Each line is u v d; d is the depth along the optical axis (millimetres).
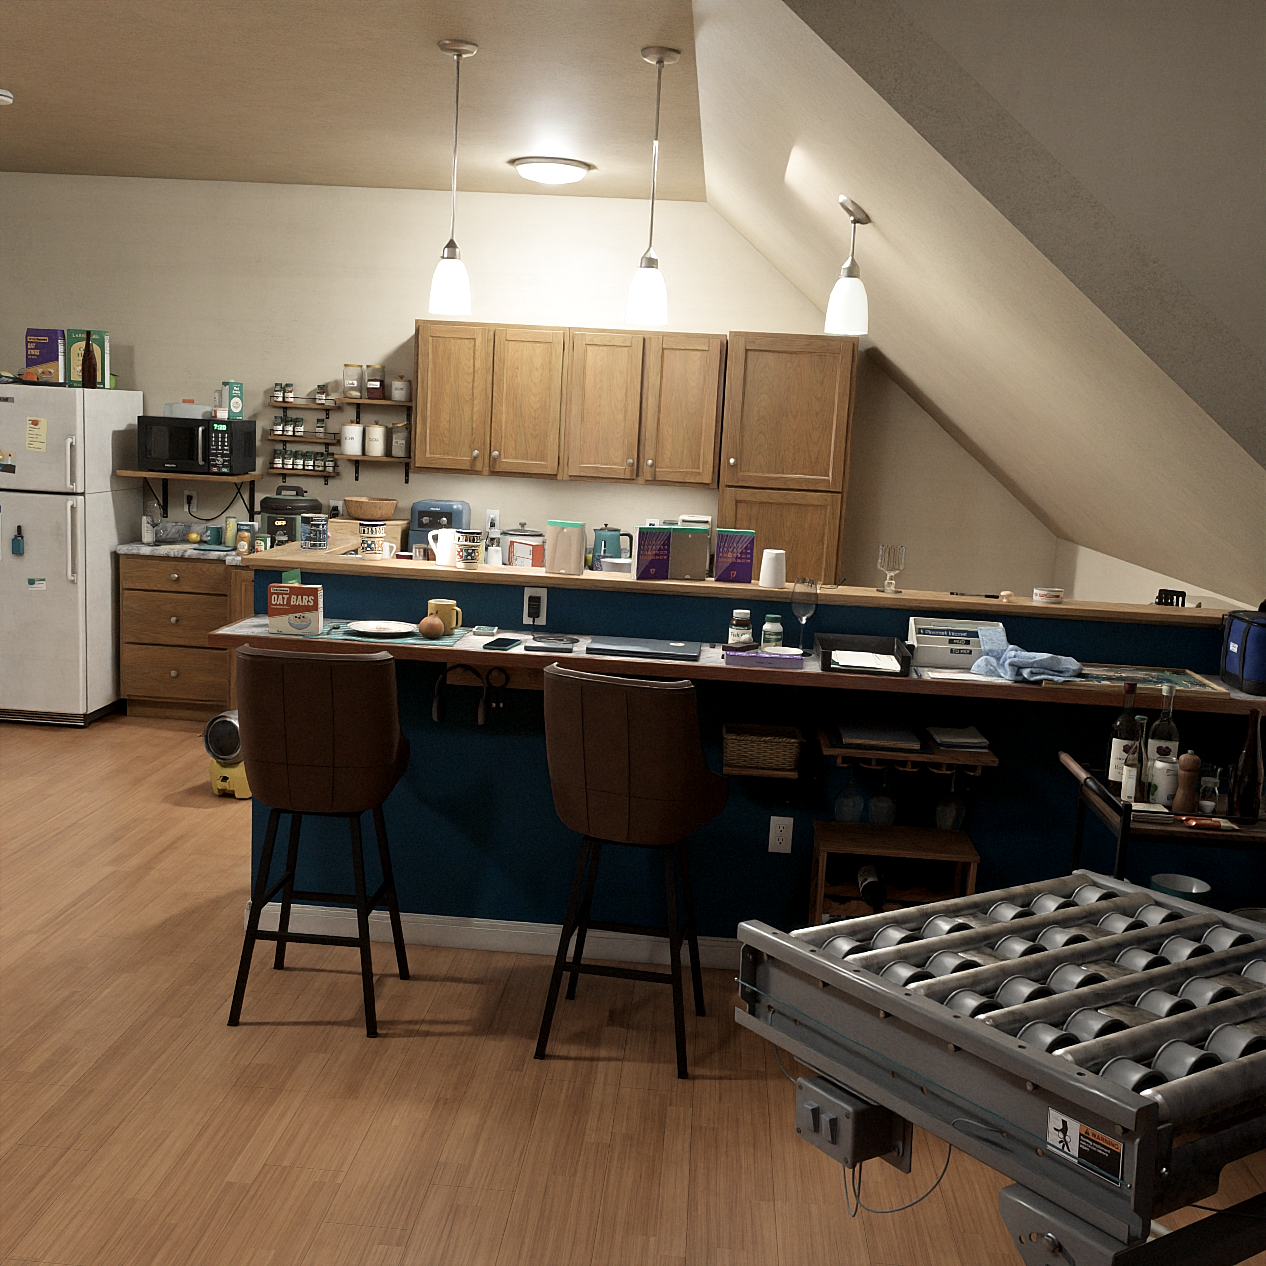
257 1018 3797
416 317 7119
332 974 4114
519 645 3938
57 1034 3641
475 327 6781
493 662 3817
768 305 6979
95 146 6259
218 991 3955
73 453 6578
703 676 3779
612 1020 3903
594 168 6138
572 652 3870
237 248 7130
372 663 3536
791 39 3144
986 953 2584
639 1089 3512
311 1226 2857
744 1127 3351
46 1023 3700
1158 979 2426
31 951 4163
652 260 4194
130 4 3911
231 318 7190
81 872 4861
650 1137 3282
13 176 7157
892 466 7060
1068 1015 2288
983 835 4196
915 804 4197
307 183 7010
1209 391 3008
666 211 6943
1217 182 2939
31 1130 3167
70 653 6737
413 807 4316
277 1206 2921
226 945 4287
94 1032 3663
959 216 3277
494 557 6764
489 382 6839
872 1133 2350
